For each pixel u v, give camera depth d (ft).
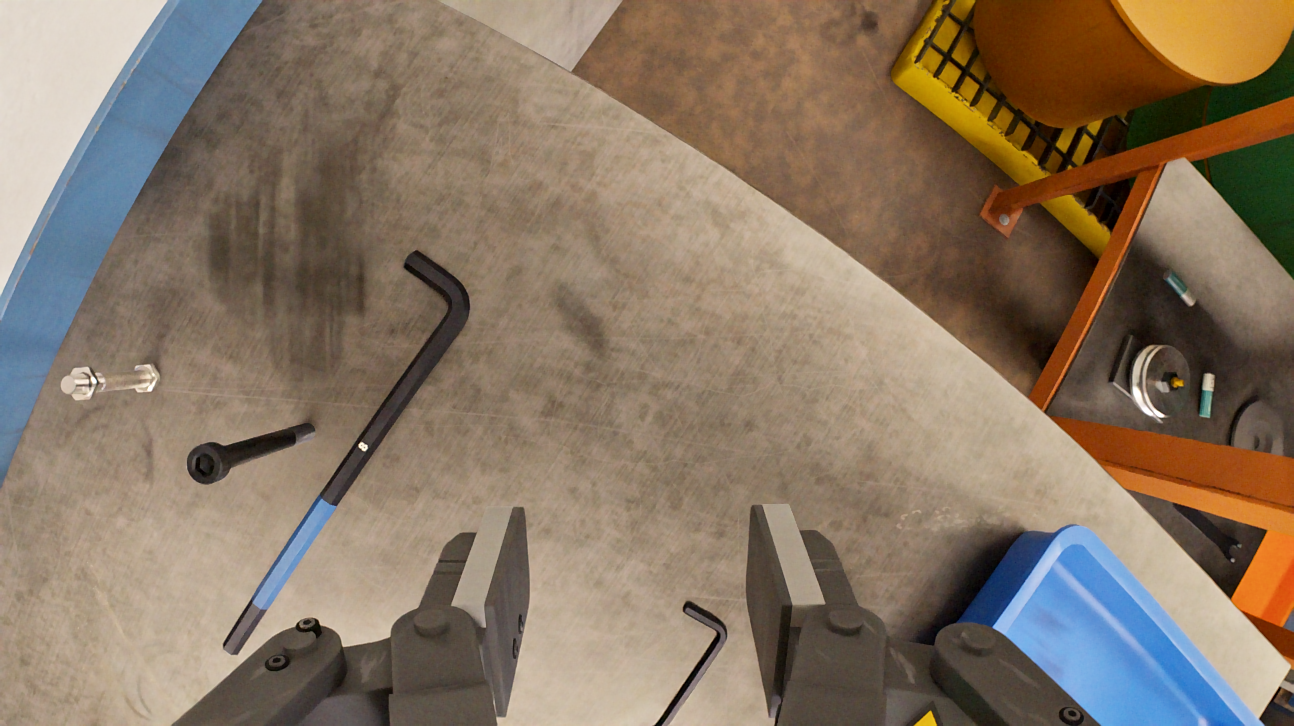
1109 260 2.406
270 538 1.189
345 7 1.062
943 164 3.690
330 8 1.062
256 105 1.088
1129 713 1.205
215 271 1.128
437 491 1.173
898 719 0.345
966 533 1.168
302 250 1.122
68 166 0.914
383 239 1.118
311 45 1.072
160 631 1.218
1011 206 3.685
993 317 3.808
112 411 1.163
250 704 0.333
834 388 1.139
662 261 1.116
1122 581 1.026
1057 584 1.169
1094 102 2.777
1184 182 2.271
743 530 1.174
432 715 0.299
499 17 2.191
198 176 1.105
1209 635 1.190
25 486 1.185
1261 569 3.382
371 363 1.146
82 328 1.144
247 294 1.133
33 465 1.179
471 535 0.500
